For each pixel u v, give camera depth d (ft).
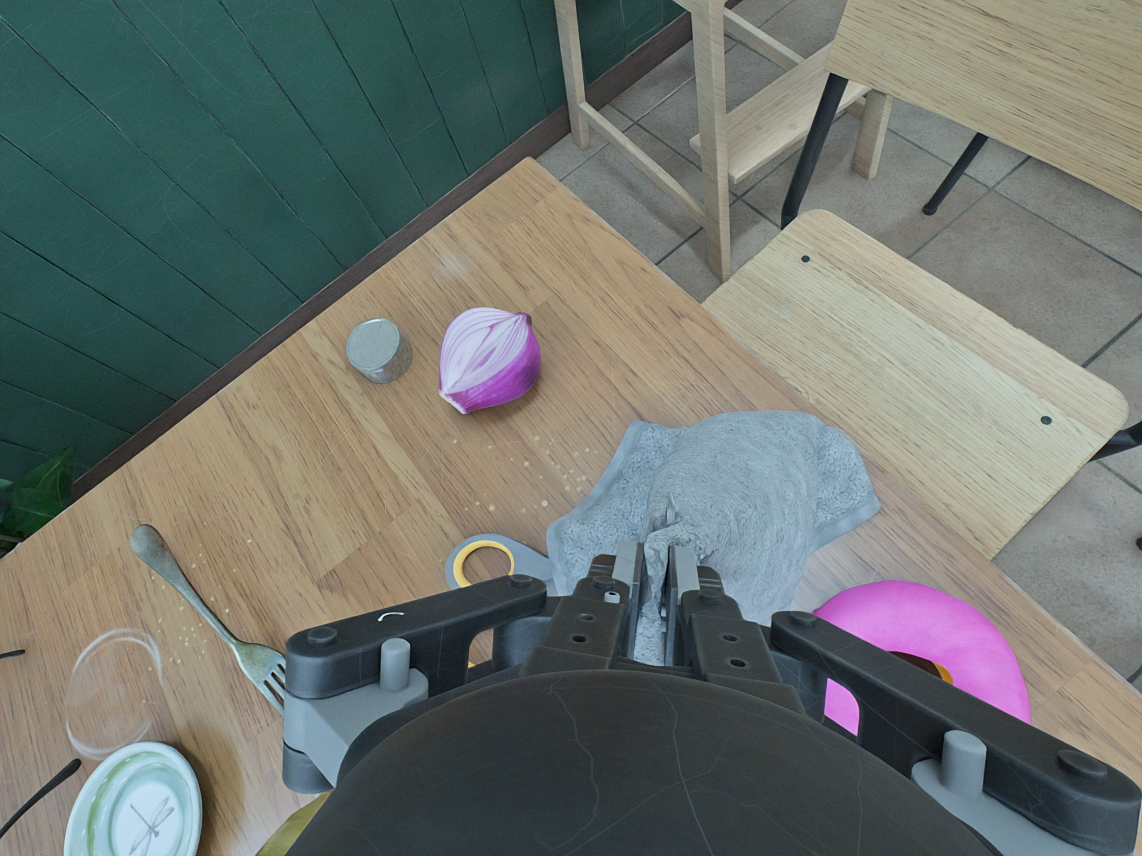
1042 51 1.657
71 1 2.632
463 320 1.422
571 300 1.593
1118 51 1.541
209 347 4.382
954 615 1.040
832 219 2.571
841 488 1.238
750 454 0.974
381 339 1.579
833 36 4.817
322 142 3.804
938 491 2.088
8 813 1.414
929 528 1.205
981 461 2.092
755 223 4.340
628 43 4.758
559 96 4.712
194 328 4.191
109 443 4.439
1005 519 2.010
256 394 1.712
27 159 2.935
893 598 1.065
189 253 3.785
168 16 2.876
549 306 1.602
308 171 3.883
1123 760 1.009
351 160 4.017
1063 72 1.651
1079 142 1.721
